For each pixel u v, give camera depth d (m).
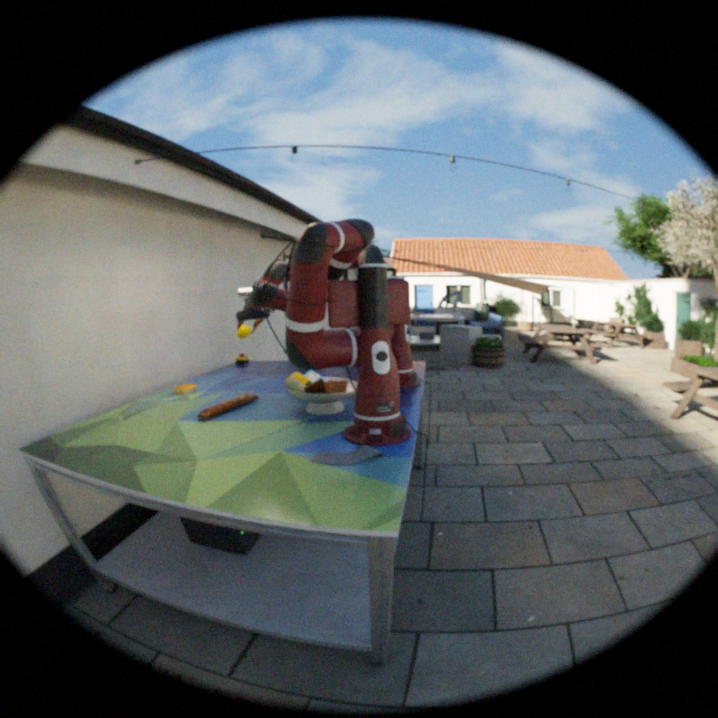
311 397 1.317
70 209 1.131
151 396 1.678
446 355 7.159
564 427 3.203
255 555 1.321
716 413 2.925
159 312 1.922
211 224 2.331
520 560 1.440
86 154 0.882
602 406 3.724
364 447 1.035
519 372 5.768
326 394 1.307
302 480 0.869
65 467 0.820
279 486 0.835
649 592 0.920
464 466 2.595
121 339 1.630
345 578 1.188
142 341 1.794
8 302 0.921
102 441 1.055
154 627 0.922
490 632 0.973
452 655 0.869
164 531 1.423
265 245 3.223
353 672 0.809
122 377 1.644
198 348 2.336
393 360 1.146
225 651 0.869
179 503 0.729
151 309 1.850
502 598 1.181
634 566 1.150
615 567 1.194
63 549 1.039
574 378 5.180
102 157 0.972
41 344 1.122
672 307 7.576
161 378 1.964
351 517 0.700
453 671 0.775
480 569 1.423
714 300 5.522
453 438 3.163
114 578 0.993
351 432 1.154
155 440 1.102
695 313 6.430
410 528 1.845
